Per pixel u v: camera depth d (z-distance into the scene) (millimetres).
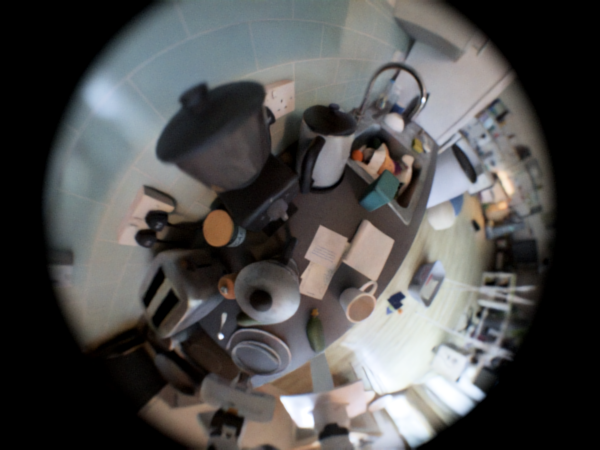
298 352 270
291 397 179
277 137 370
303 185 273
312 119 206
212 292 215
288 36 102
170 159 60
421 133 506
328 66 219
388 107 597
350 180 419
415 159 484
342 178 396
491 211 1108
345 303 260
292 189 214
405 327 948
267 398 108
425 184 433
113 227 91
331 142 221
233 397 90
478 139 822
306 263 352
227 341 268
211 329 276
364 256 349
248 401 91
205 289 198
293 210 369
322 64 205
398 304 944
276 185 186
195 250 262
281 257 208
